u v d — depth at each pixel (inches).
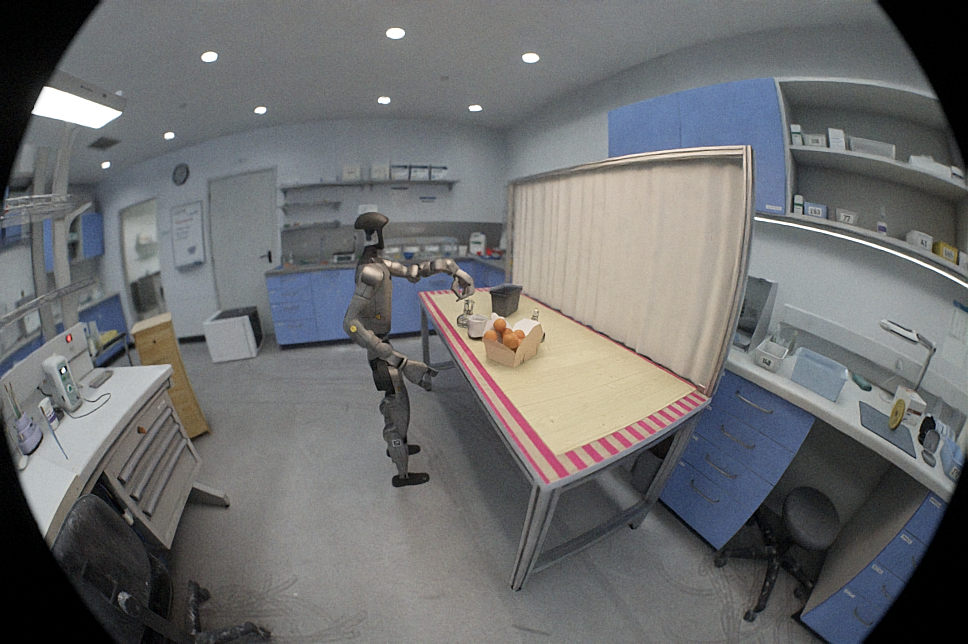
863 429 10.02
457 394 84.93
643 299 42.08
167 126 44.55
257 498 37.86
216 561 20.53
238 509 33.38
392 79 72.89
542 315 60.63
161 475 17.01
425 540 38.63
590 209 51.05
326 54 49.38
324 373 90.31
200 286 94.25
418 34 48.79
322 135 100.88
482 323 45.85
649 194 37.59
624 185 41.85
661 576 27.91
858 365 19.27
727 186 25.10
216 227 91.32
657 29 35.84
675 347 36.53
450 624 23.89
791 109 22.74
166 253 79.82
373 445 60.81
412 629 22.28
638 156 35.93
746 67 27.62
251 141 86.52
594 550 36.05
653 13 30.77
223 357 85.72
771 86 20.19
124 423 12.41
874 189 11.99
